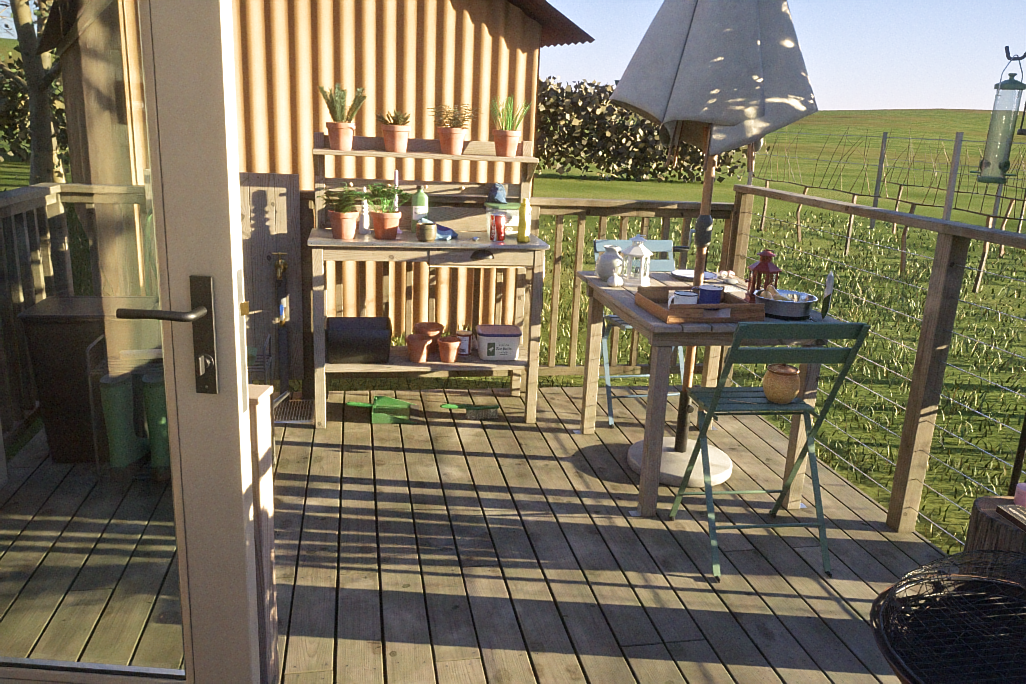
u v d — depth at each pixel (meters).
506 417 3.873
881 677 2.134
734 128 2.914
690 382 3.295
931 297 2.738
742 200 4.086
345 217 3.425
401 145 3.608
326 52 4.685
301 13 4.558
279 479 3.109
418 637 2.205
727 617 2.364
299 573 2.484
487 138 5.350
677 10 2.831
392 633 2.217
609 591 2.465
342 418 3.766
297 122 4.694
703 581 2.546
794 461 3.003
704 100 2.830
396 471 3.227
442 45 5.016
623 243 3.966
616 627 2.290
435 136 5.160
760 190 3.858
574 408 4.036
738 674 2.118
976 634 1.774
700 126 3.184
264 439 1.650
